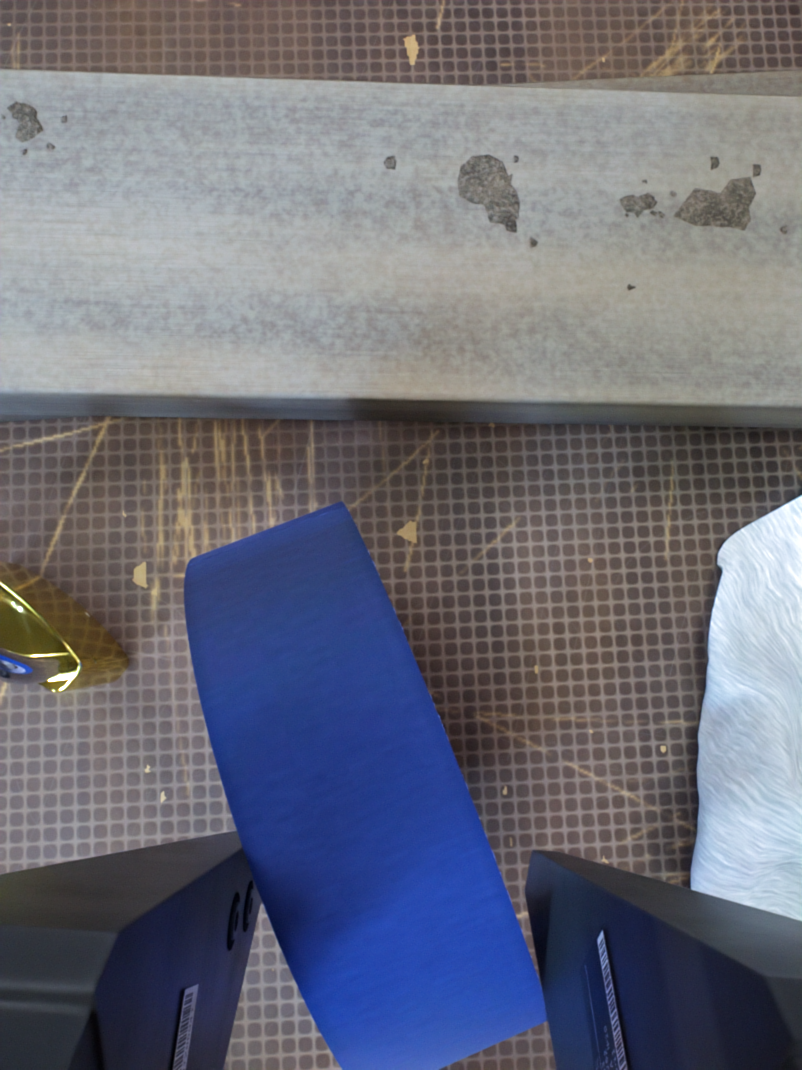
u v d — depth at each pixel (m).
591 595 0.245
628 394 0.207
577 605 0.245
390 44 0.263
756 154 0.216
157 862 0.096
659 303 0.210
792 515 0.247
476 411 0.214
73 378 0.202
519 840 0.236
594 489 0.249
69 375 0.202
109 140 0.209
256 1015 0.227
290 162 0.211
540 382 0.207
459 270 0.209
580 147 0.214
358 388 0.204
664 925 0.080
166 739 0.235
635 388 0.207
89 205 0.207
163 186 0.208
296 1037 0.227
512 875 0.235
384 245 0.209
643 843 0.237
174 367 0.203
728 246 0.213
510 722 0.240
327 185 0.210
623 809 0.238
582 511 0.248
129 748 0.234
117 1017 0.060
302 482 0.246
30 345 0.202
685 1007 0.073
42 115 0.209
